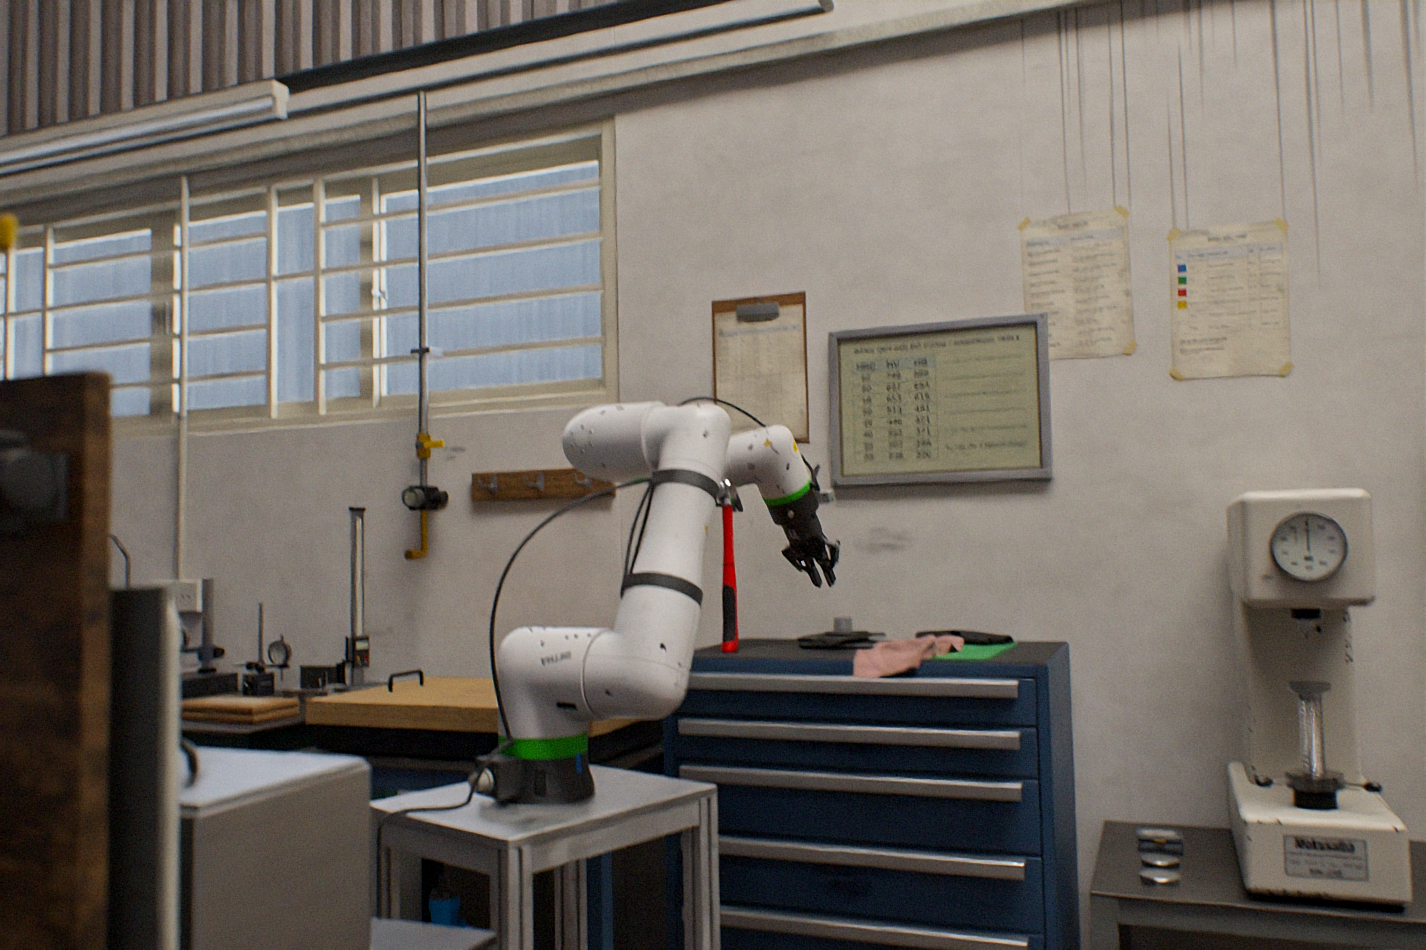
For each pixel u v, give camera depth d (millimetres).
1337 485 2118
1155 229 2259
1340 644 1884
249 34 3351
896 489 2426
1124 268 2276
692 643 1668
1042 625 2301
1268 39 2200
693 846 1763
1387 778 2065
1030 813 1864
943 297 2409
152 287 3325
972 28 2415
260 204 3189
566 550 2714
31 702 669
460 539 2826
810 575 2367
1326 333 2138
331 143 3013
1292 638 1911
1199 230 2228
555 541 2727
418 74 2945
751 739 2048
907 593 2406
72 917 648
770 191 2567
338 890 860
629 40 2720
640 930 2595
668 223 2657
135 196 3297
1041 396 2310
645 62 2701
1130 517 2250
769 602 2519
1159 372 2243
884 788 1921
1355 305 2122
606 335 2712
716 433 1806
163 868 701
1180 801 2191
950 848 1922
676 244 2647
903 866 1902
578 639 1672
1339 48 2154
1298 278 2160
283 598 3023
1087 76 2322
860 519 2452
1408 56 2110
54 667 663
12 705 675
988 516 2352
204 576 3128
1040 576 2308
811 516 2286
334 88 3045
